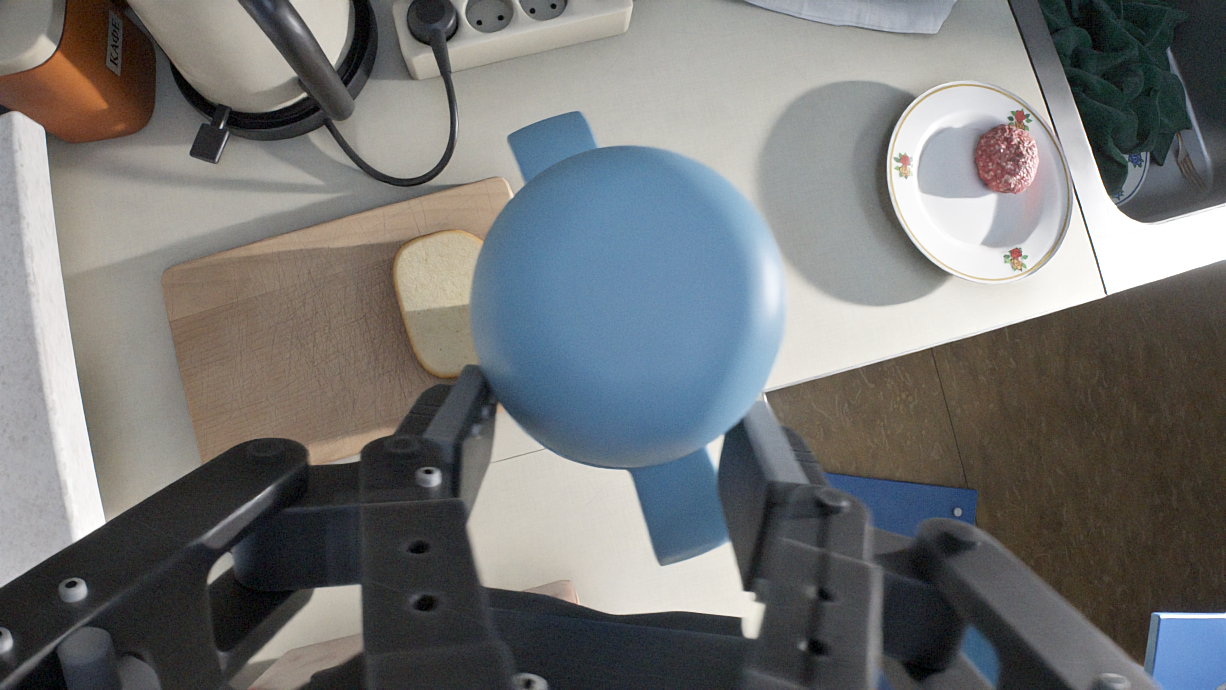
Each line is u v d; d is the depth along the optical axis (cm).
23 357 42.2
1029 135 60.3
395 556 7.2
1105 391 150.8
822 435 145.0
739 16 62.0
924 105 60.3
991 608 8.3
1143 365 152.2
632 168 11.1
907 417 146.7
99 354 55.1
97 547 7.3
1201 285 155.6
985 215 61.2
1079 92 74.3
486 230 56.6
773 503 11.1
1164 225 63.3
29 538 41.1
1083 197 62.8
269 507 9.0
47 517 41.3
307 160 57.9
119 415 54.7
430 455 10.3
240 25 44.6
